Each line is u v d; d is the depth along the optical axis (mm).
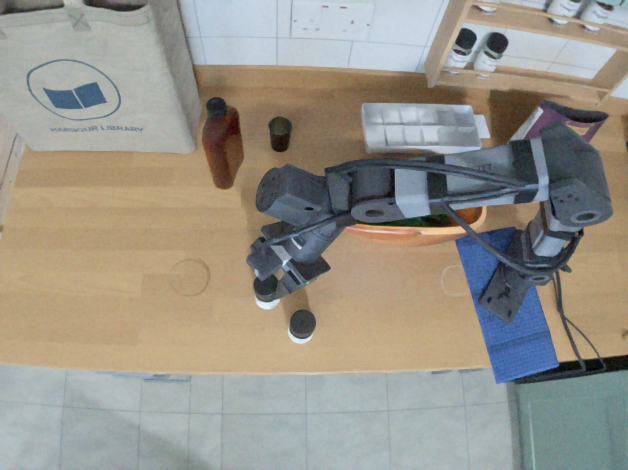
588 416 1104
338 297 795
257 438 1513
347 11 736
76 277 765
